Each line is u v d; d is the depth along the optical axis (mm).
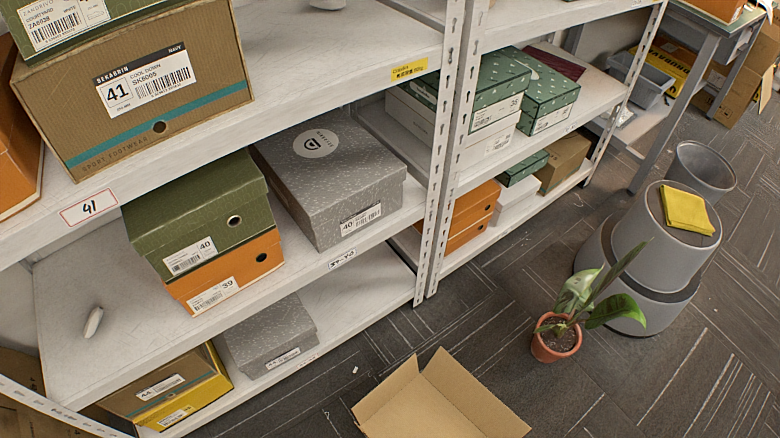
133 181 421
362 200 748
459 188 906
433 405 1043
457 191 909
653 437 936
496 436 963
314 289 1154
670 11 1058
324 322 1086
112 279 742
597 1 764
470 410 1008
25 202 371
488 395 967
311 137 823
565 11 706
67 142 364
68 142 365
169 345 656
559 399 1038
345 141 813
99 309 658
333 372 1111
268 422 1013
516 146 993
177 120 438
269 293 730
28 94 307
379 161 772
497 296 1264
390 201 816
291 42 595
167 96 411
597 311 842
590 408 1013
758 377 1003
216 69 428
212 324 686
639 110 1626
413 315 1228
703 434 918
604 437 955
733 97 1805
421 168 940
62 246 801
